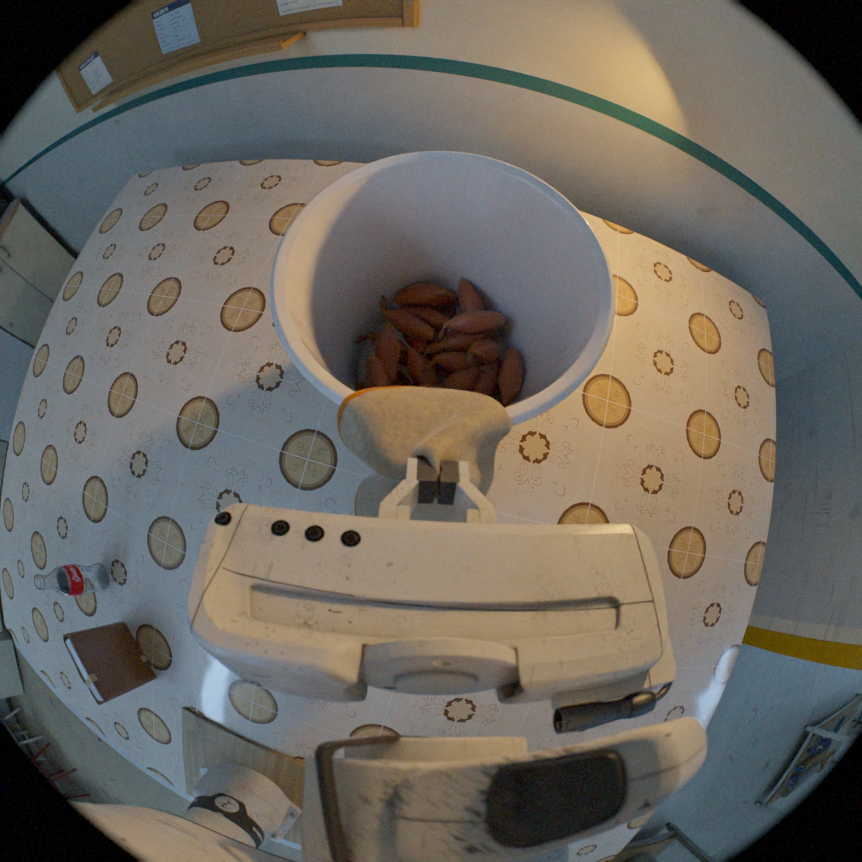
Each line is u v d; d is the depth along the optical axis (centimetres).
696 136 42.0
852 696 97.3
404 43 42.5
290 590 13.3
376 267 44.2
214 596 11.9
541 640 12.3
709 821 89.0
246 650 10.2
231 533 14.5
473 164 31.8
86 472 49.2
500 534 15.9
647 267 60.0
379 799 6.3
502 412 25.3
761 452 53.4
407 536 15.5
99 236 60.5
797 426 83.8
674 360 56.1
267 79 51.7
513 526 16.4
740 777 99.1
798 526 73.4
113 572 45.9
